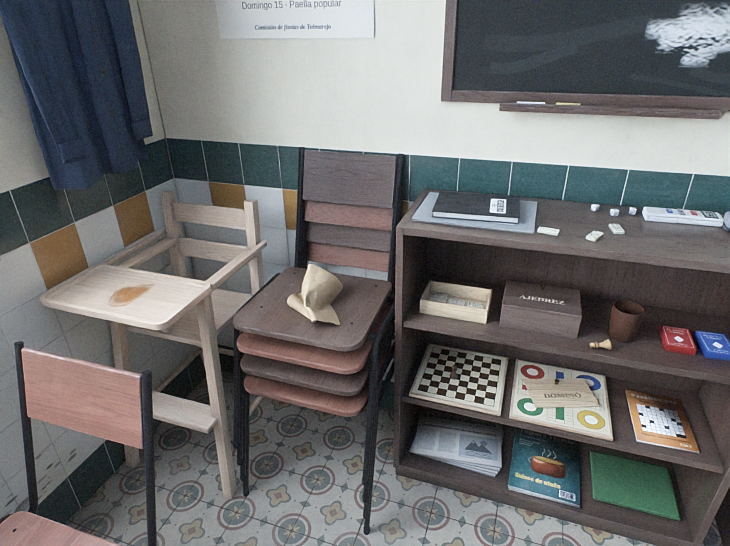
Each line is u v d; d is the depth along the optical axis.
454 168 1.456
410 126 1.446
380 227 1.560
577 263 1.439
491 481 1.576
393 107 1.438
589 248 1.110
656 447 1.320
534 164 1.376
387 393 1.955
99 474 1.678
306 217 1.637
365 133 1.502
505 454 1.670
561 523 1.539
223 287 1.993
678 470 1.566
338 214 1.598
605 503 1.498
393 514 1.579
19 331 1.334
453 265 1.577
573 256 1.434
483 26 1.250
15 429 1.362
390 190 1.505
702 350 1.230
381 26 1.349
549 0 1.179
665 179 1.284
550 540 1.491
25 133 1.277
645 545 1.471
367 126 1.490
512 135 1.363
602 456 1.633
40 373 1.028
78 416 1.018
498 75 1.289
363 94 1.450
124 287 1.399
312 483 1.690
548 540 1.491
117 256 1.562
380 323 1.466
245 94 1.577
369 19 1.346
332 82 1.465
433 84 1.372
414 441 1.697
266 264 1.863
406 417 1.654
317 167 1.569
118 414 0.981
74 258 1.466
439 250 1.569
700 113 1.133
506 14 1.221
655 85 1.185
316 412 1.989
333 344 1.255
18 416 1.366
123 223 1.626
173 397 1.625
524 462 1.621
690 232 1.176
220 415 1.530
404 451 1.691
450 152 1.442
